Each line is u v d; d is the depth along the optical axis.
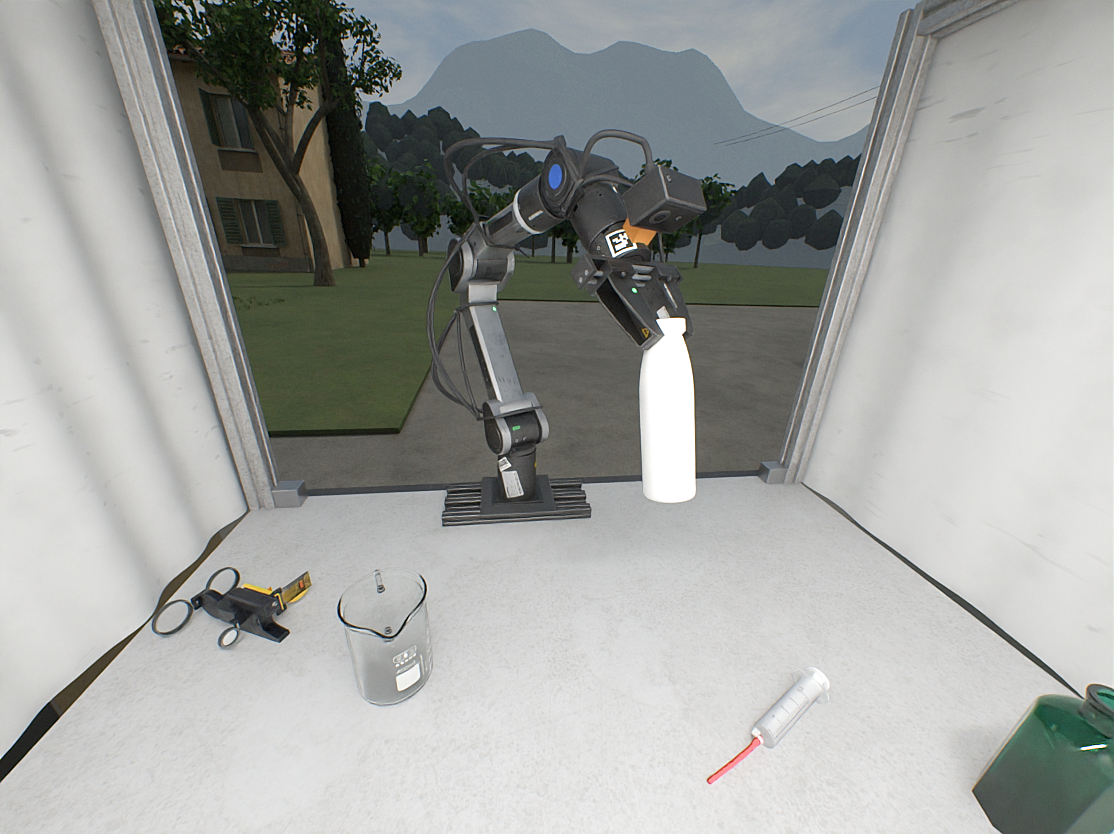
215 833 0.336
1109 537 0.457
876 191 0.676
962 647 0.528
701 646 0.513
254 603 0.475
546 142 0.450
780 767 0.395
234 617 0.481
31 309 0.409
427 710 0.430
